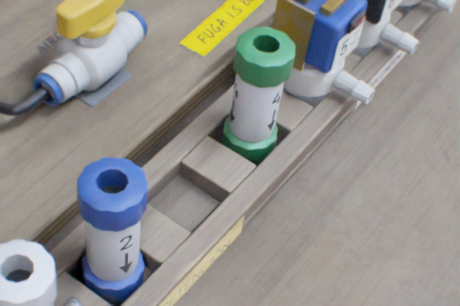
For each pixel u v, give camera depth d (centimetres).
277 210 41.0
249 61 36.3
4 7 45.8
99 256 33.6
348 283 38.8
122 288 35.1
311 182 42.2
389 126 45.2
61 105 41.7
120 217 31.1
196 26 46.3
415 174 43.3
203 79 43.8
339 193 42.0
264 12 47.6
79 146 40.2
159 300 35.2
